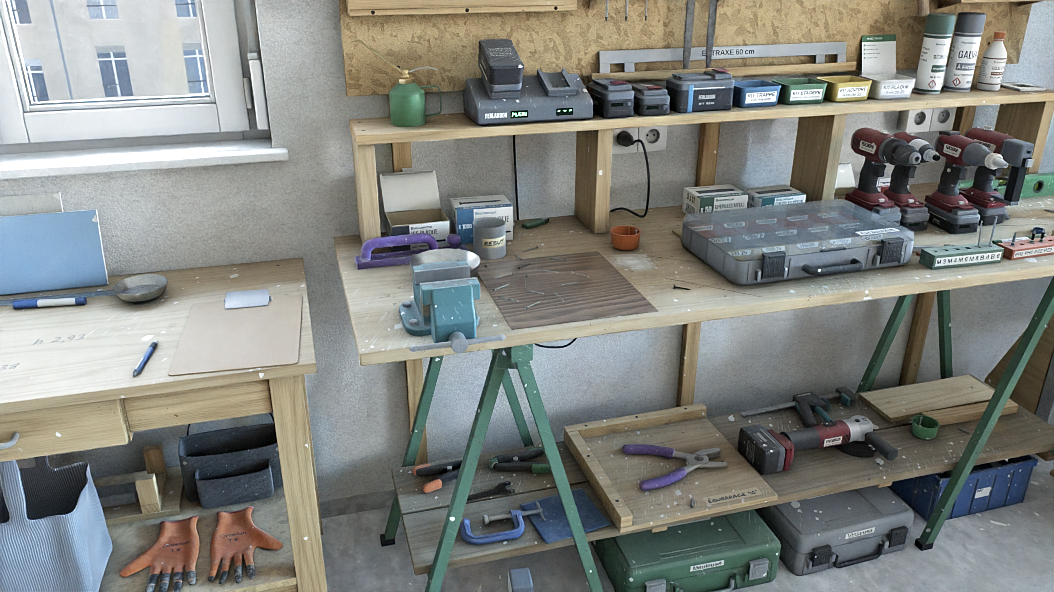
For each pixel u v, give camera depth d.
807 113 2.060
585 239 2.004
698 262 1.871
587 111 1.901
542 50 1.984
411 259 1.770
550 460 1.756
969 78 2.235
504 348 1.618
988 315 2.806
